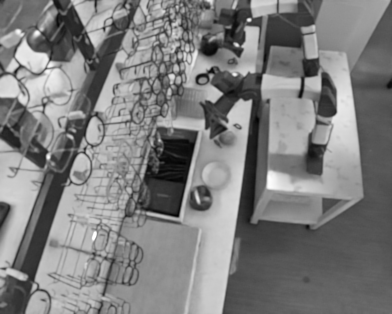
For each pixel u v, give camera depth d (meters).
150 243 1.047
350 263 1.698
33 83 0.771
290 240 1.797
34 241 0.554
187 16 1.091
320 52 1.471
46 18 0.706
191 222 1.138
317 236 1.790
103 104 0.829
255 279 1.719
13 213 0.612
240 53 1.324
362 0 1.539
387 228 1.761
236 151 1.249
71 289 0.768
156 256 1.026
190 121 1.332
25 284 0.535
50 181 0.592
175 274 0.994
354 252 1.723
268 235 1.824
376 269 1.665
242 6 1.103
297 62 1.452
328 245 1.759
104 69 0.750
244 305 1.662
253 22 1.575
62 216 0.692
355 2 1.564
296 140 1.267
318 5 1.774
